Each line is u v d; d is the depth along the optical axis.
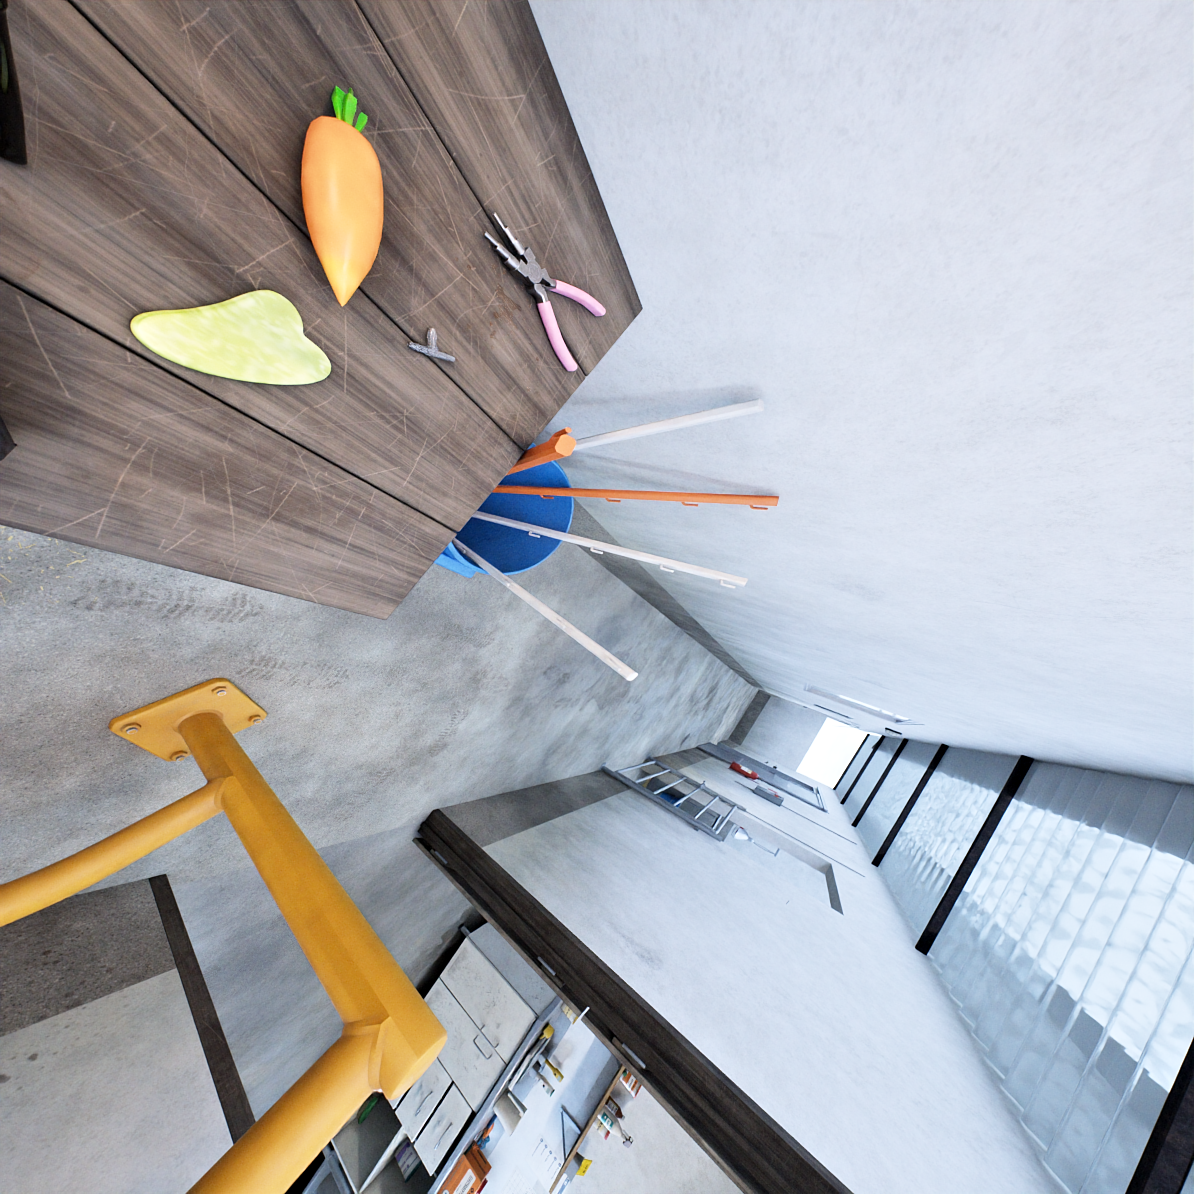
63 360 0.209
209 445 0.263
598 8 0.275
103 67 0.183
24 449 0.212
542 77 0.310
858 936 2.580
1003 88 0.243
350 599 0.381
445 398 0.364
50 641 0.816
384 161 0.265
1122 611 0.718
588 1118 2.638
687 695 5.120
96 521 0.242
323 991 2.069
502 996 2.637
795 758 10.006
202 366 0.242
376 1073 0.487
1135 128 0.239
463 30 0.265
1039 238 0.300
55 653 0.829
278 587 0.331
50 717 0.865
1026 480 0.521
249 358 0.255
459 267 0.325
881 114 0.272
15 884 0.673
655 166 0.350
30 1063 0.748
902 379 0.452
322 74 0.230
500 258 0.345
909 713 3.195
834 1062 1.502
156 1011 0.889
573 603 2.196
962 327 0.378
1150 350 0.339
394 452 0.352
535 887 1.800
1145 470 0.444
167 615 0.935
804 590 1.292
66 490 0.228
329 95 0.236
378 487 0.356
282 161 0.233
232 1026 1.691
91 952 0.945
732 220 0.367
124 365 0.224
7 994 0.824
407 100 0.261
